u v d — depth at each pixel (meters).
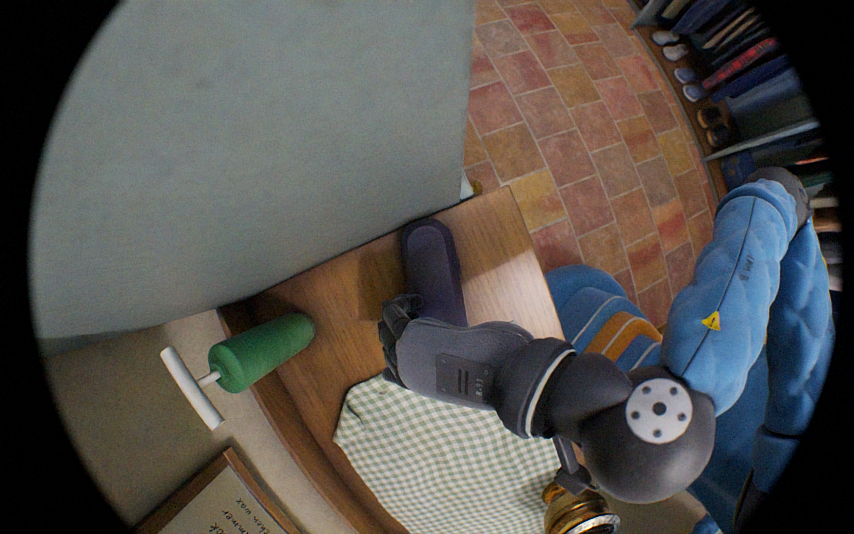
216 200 0.087
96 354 0.145
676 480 0.059
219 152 0.063
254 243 0.164
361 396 0.416
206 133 0.052
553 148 1.203
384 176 0.157
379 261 0.401
